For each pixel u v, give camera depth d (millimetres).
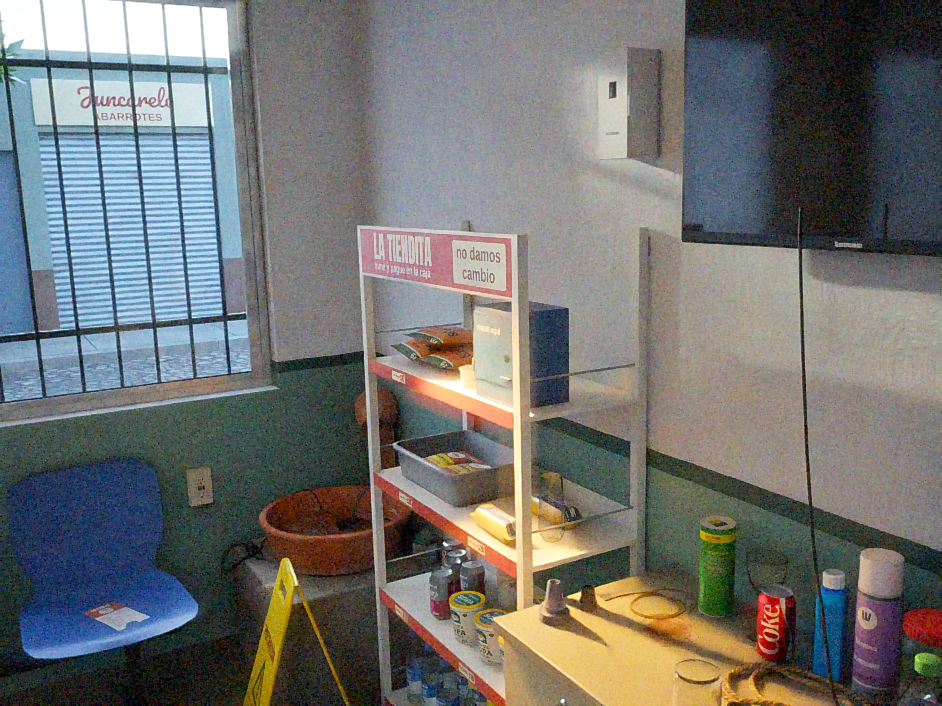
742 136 1505
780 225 1458
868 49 1285
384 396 3049
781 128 1434
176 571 2997
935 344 1346
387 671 2593
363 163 3097
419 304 2848
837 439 1521
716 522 1694
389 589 2534
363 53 2994
